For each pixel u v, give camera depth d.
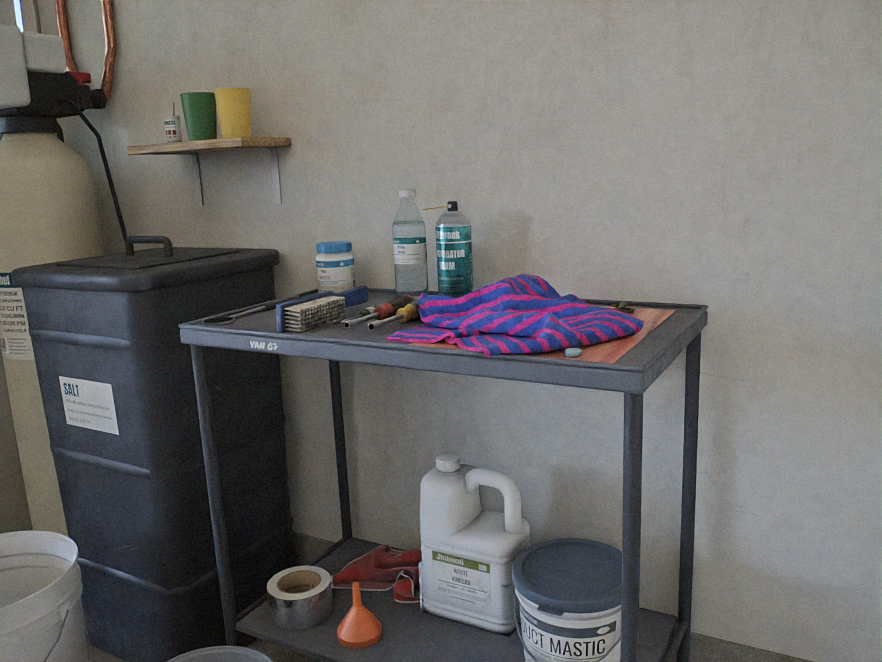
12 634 1.170
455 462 1.334
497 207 1.386
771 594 1.282
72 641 1.278
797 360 1.186
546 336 0.963
